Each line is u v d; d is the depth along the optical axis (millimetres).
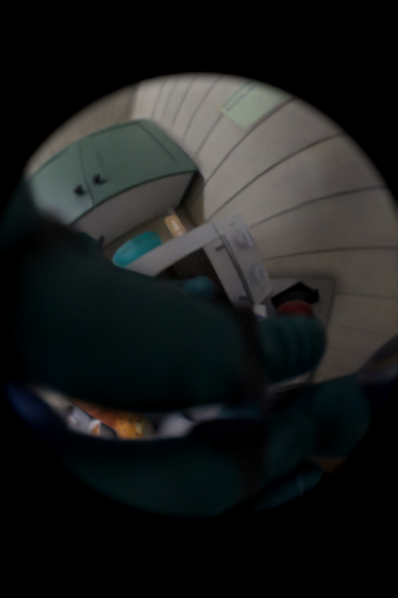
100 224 328
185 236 231
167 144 266
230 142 190
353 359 191
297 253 314
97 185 207
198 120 145
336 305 245
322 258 236
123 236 535
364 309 139
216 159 281
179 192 469
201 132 197
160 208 531
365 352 133
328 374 341
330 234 176
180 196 514
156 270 216
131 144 208
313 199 162
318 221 189
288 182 185
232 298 289
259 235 399
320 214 171
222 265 271
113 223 389
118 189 246
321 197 138
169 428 145
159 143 256
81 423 155
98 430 111
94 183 198
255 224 384
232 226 275
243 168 250
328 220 160
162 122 188
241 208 381
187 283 143
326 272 243
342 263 179
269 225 338
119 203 304
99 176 184
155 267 214
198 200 523
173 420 161
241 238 263
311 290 214
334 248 185
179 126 196
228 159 254
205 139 223
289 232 292
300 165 120
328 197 122
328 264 225
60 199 147
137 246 284
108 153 179
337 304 240
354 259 137
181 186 424
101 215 289
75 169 128
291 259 342
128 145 204
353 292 170
